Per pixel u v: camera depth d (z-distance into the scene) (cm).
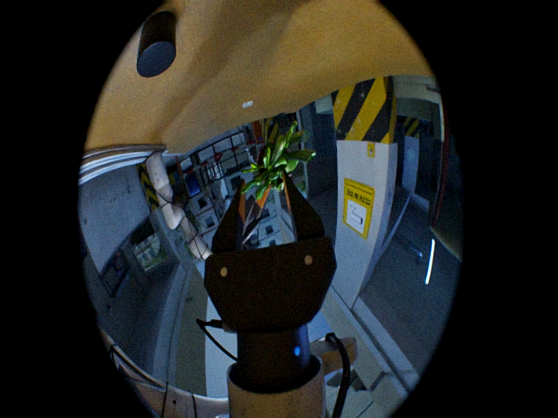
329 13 7.1
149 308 149.3
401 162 332.9
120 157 14.1
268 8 7.6
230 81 28.8
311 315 6.1
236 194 14.2
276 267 7.9
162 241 191.5
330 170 353.0
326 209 287.8
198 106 33.3
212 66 18.4
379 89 30.6
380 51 10.4
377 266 128.5
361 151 59.4
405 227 142.4
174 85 15.9
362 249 79.0
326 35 13.7
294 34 14.8
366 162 58.3
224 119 63.0
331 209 281.1
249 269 8.1
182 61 11.4
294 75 35.6
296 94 58.0
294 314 6.2
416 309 49.0
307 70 32.2
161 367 57.1
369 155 54.1
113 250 54.8
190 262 265.6
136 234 485.3
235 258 8.6
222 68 21.0
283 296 6.9
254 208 28.6
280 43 17.7
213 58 16.0
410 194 167.8
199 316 215.3
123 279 101.7
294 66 29.2
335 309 141.4
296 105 82.6
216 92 31.2
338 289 127.3
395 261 114.9
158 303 164.2
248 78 31.1
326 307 171.9
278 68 29.4
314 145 261.3
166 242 194.4
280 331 5.4
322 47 18.6
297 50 20.8
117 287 77.9
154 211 168.3
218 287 7.6
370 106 40.9
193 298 197.0
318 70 32.0
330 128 258.8
